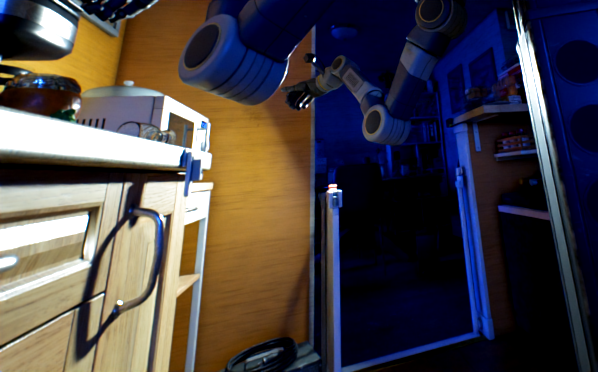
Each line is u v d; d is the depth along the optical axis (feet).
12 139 0.864
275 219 5.044
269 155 5.288
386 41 14.081
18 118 0.882
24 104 1.584
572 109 1.405
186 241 4.653
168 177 2.062
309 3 1.313
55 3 2.131
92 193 1.359
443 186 15.963
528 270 5.170
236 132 5.252
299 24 1.330
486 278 5.675
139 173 1.720
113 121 3.358
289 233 5.041
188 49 1.267
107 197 1.456
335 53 14.892
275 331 4.633
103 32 4.709
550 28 1.519
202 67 1.180
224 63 1.182
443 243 12.305
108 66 4.826
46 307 1.129
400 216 15.683
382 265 10.211
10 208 0.994
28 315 1.058
